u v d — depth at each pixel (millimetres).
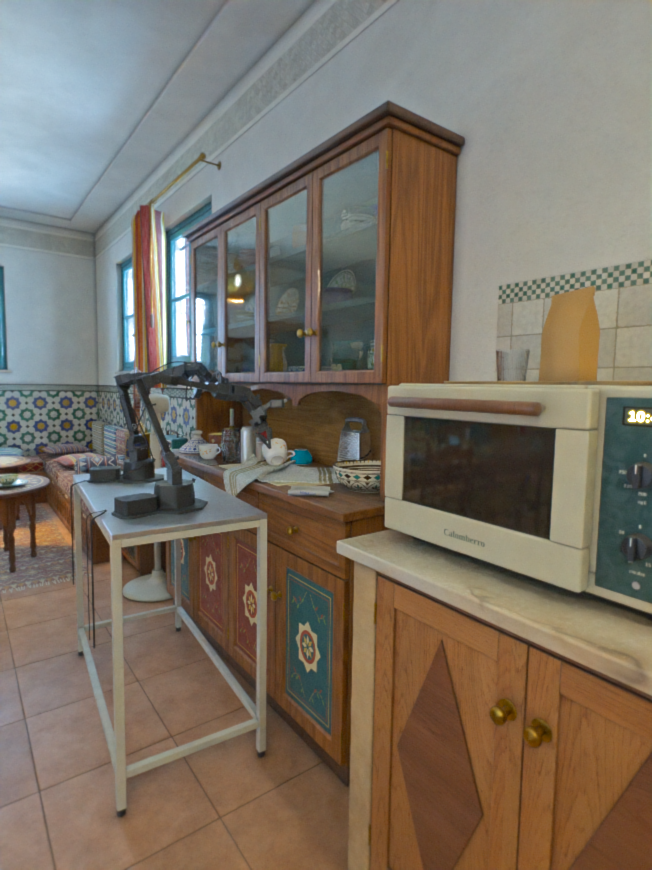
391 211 1480
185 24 2410
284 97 2443
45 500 5084
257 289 2106
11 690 1997
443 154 1591
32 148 3722
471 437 971
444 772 988
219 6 2291
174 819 1419
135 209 4461
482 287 1577
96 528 3382
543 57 1388
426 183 1556
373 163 1522
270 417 2655
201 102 3034
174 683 2061
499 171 1512
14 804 1460
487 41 1528
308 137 2300
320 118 2221
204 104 3055
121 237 4856
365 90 1978
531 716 828
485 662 907
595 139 1285
